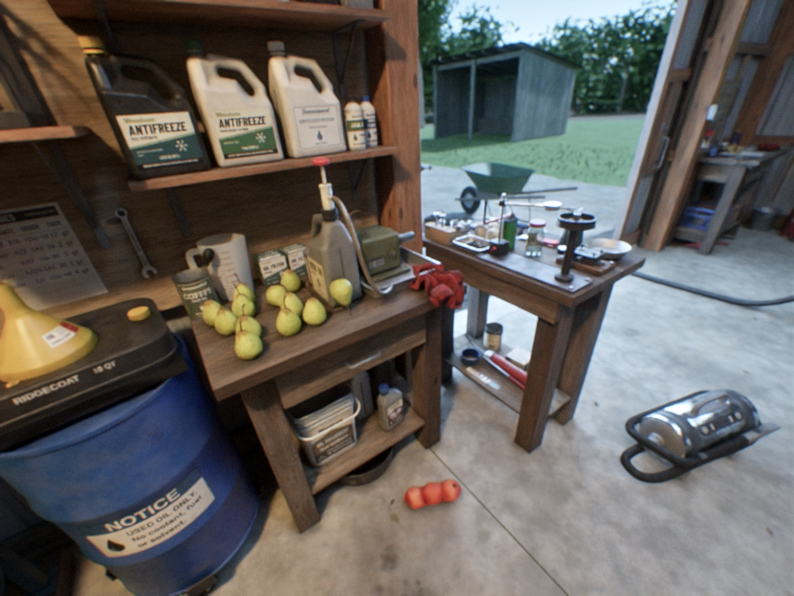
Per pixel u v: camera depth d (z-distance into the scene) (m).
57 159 0.884
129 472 0.820
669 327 2.327
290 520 1.367
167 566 1.003
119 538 0.888
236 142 0.964
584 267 1.185
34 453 0.695
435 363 1.370
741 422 1.381
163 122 0.854
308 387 1.018
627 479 1.430
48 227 0.928
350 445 1.394
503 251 1.315
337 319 1.019
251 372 0.831
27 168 0.862
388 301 1.096
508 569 1.180
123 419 0.770
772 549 1.180
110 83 0.781
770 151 3.119
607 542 1.232
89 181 0.939
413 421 1.509
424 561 1.216
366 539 1.290
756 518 1.268
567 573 1.159
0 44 0.664
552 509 1.344
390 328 1.116
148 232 1.063
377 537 1.294
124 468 0.808
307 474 1.317
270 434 1.032
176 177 0.887
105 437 0.757
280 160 1.051
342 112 1.251
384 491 1.449
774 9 3.129
